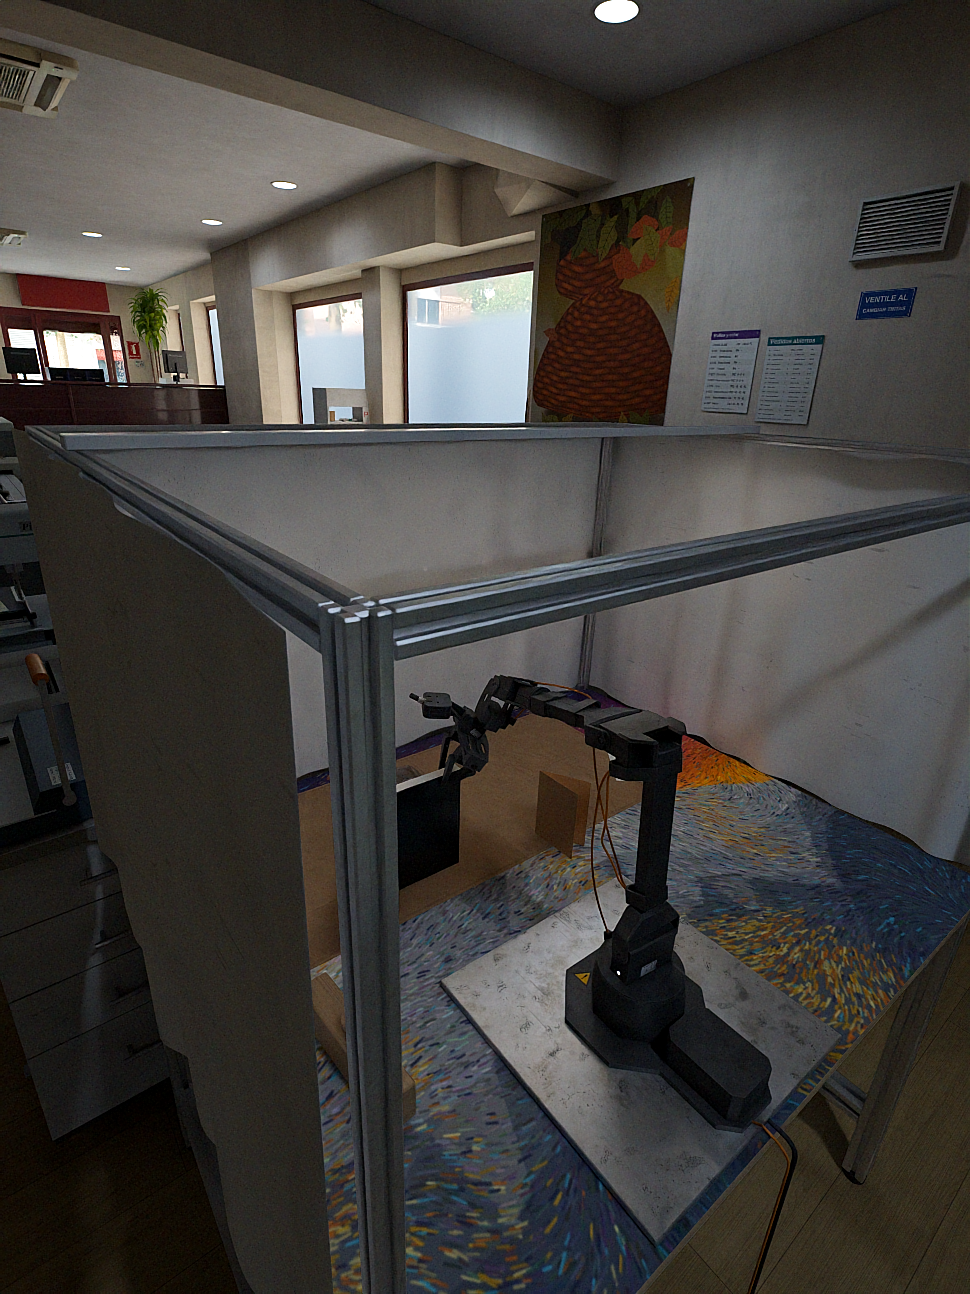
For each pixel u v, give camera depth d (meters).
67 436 0.688
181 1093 1.505
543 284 4.612
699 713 1.756
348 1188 0.752
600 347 4.341
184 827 0.442
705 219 3.622
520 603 0.274
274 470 1.282
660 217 3.819
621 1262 0.695
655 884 0.884
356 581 1.463
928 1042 1.927
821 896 1.216
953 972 2.167
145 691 0.436
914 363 3.001
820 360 3.310
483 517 1.618
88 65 3.540
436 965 1.046
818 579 1.418
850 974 1.053
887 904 1.202
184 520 0.369
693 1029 0.879
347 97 2.950
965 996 2.080
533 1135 0.811
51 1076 1.474
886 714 1.362
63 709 1.578
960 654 1.244
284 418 8.560
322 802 1.443
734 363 3.655
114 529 0.454
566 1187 0.759
